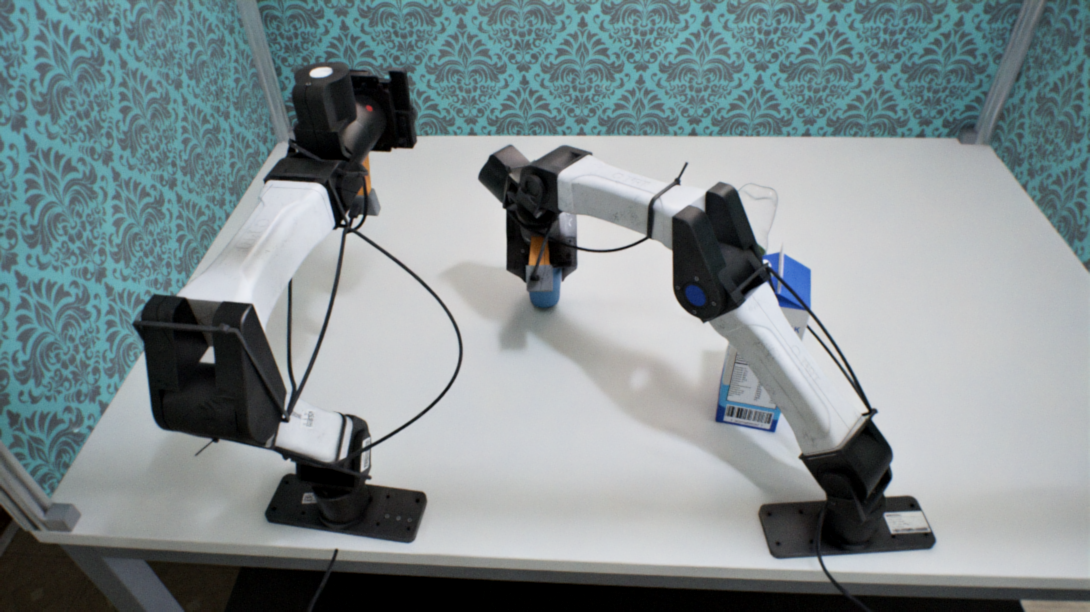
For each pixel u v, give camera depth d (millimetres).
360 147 805
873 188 1434
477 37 1497
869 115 1548
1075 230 1257
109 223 1077
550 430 1017
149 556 964
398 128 900
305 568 952
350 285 1271
